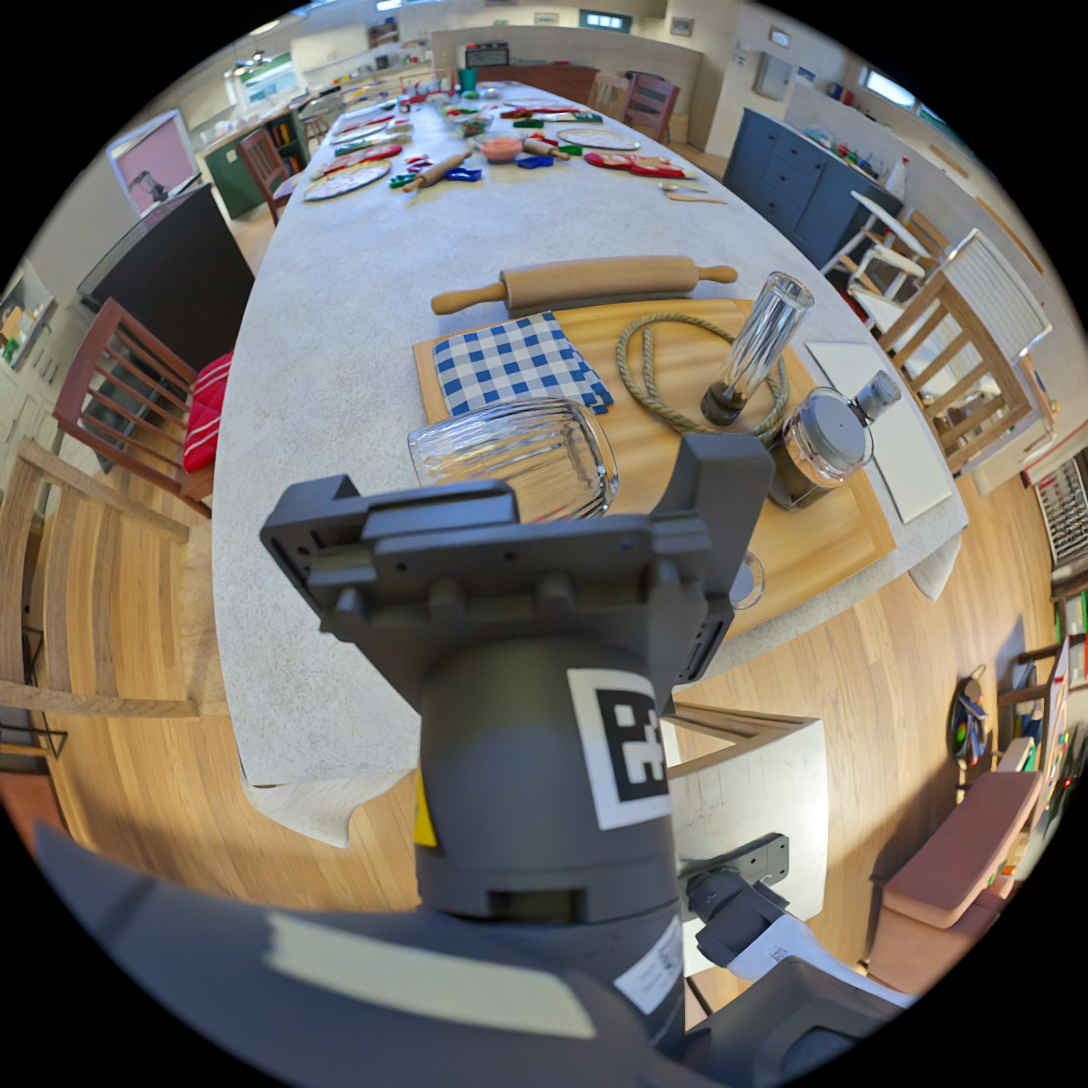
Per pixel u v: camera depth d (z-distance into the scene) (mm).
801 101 907
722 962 164
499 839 55
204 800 865
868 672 1043
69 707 247
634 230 507
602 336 403
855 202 1050
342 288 456
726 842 325
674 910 51
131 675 964
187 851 777
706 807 339
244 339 434
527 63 1323
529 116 755
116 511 451
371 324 430
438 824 62
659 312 419
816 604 342
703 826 333
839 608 341
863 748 965
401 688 99
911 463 395
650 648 88
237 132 1140
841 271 1606
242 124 1065
